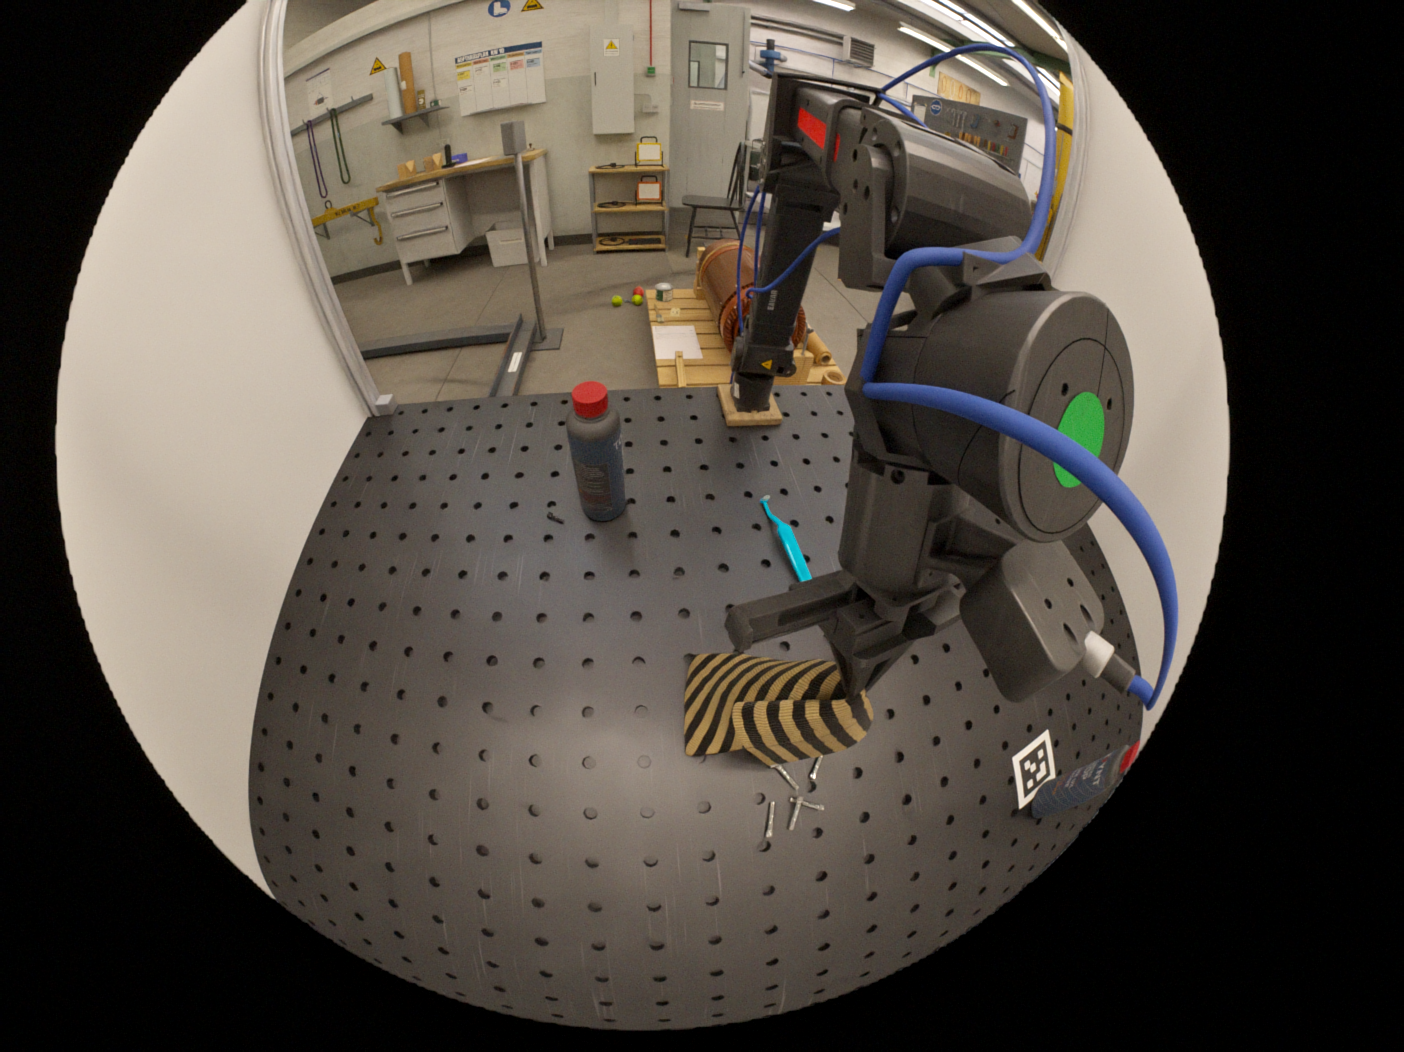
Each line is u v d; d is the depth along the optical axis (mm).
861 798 242
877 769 261
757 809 252
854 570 153
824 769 271
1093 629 61
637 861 220
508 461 554
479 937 137
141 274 140
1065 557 83
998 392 61
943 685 308
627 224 3213
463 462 553
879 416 129
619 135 2646
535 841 230
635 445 575
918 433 101
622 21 1940
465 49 1948
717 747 274
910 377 100
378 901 136
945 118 2439
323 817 194
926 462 109
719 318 1568
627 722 319
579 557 449
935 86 4724
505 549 454
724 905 181
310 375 469
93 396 93
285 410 416
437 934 125
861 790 248
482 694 331
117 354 126
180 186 156
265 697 274
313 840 165
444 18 1693
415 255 2714
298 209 361
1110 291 326
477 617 391
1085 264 371
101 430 109
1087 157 259
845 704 179
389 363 2039
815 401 644
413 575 422
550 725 315
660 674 354
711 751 275
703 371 1682
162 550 187
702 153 3036
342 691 308
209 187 205
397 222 2491
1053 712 234
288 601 372
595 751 298
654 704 332
